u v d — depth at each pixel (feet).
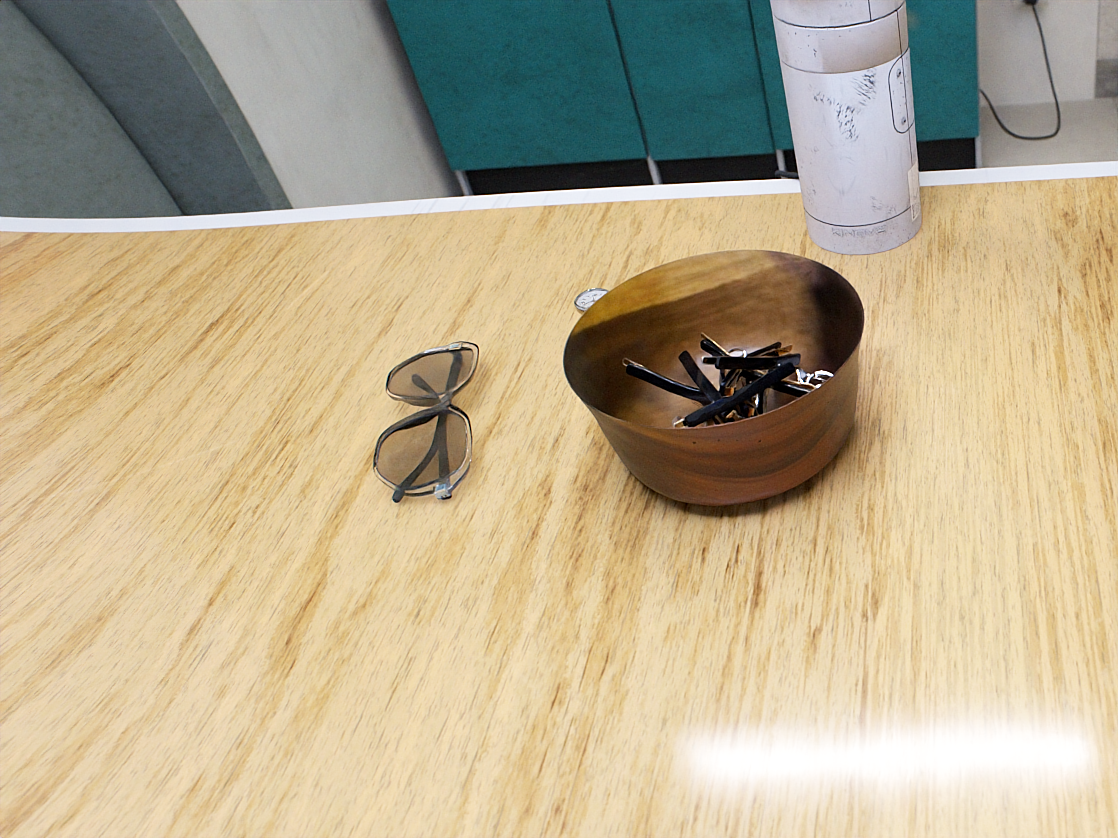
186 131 5.291
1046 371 2.164
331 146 6.223
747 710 1.592
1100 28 8.256
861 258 2.544
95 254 2.833
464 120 7.215
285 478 2.071
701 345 2.058
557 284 2.545
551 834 1.459
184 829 1.498
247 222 2.944
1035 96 8.645
